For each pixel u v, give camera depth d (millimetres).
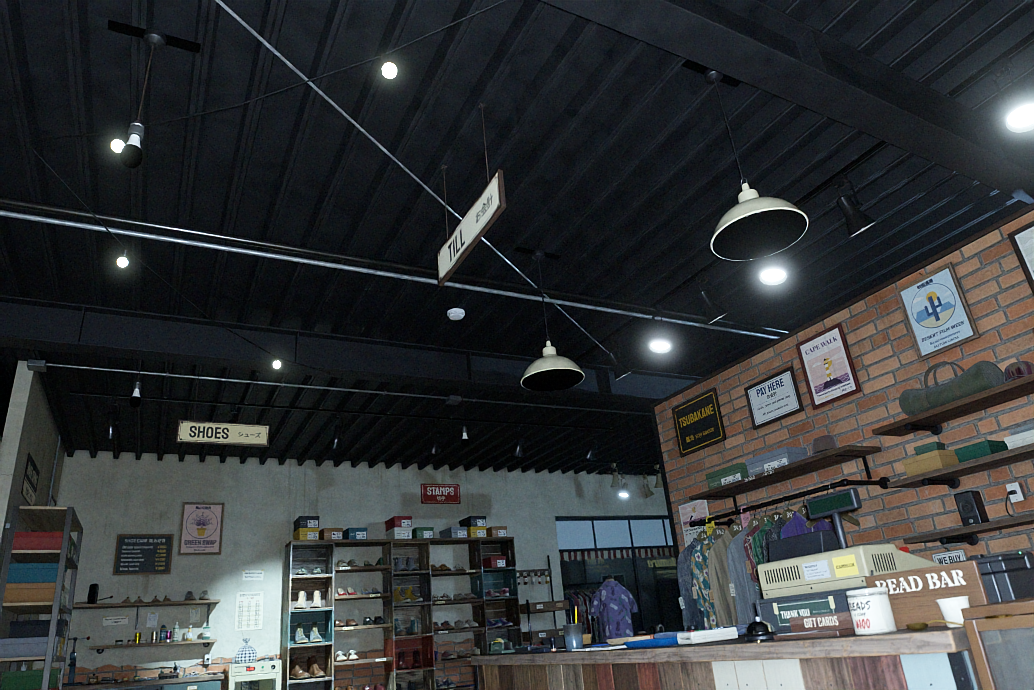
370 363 4478
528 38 2327
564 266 3846
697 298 4540
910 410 3302
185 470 6780
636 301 4499
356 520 7393
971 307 3306
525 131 2875
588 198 3302
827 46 2453
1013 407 3089
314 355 4316
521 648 3084
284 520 7041
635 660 2060
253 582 6667
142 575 6240
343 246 3507
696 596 3910
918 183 3439
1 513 4087
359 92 2583
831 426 3959
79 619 5871
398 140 2784
